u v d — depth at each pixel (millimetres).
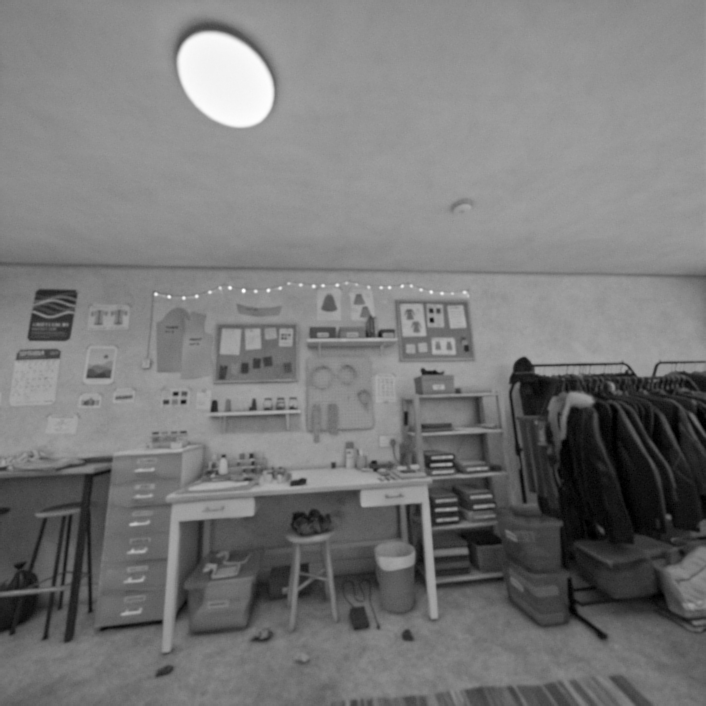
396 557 2108
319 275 2807
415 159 1638
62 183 1710
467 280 2970
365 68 1201
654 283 3213
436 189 1865
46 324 2457
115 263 2574
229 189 1799
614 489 1664
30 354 2403
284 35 1089
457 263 2805
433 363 2766
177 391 2471
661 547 1999
